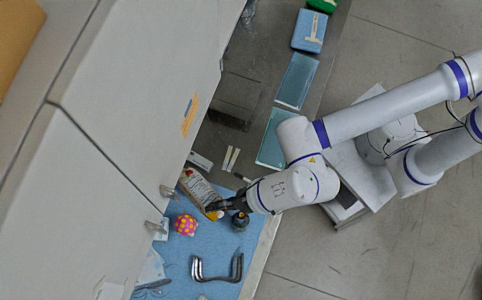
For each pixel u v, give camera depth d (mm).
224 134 1724
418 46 2894
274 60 1827
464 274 2438
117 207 689
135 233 853
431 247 2486
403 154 1620
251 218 1627
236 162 1691
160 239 1563
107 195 626
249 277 1562
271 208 1120
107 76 491
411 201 2569
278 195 1082
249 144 1714
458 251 2479
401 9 2983
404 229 2517
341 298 2395
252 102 1690
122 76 533
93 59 444
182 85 822
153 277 1456
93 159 533
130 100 589
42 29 433
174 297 1536
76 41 434
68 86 415
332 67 2829
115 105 544
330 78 2804
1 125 401
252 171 1681
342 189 2329
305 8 1909
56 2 444
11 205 380
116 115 558
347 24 2932
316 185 1109
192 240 1599
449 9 2998
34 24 420
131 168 694
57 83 416
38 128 401
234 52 1835
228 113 1675
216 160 1692
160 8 574
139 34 538
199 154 1698
